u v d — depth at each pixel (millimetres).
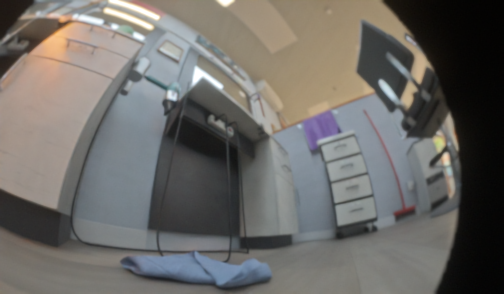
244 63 2267
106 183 600
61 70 226
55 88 221
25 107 155
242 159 1260
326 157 1016
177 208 797
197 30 1666
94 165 573
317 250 518
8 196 143
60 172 235
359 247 328
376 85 373
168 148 847
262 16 1296
